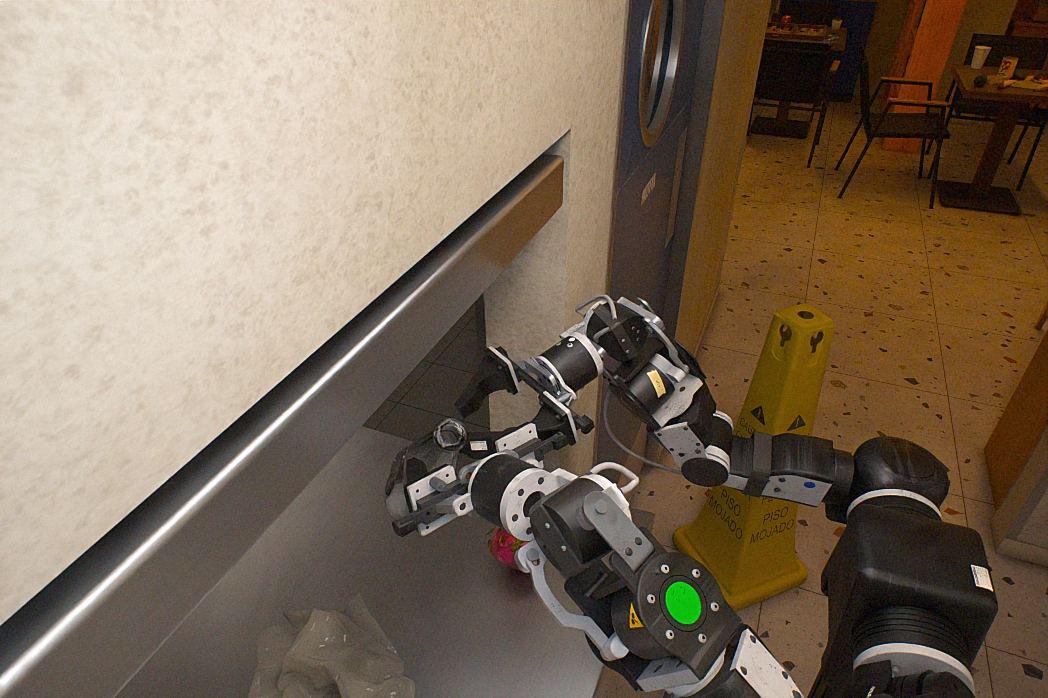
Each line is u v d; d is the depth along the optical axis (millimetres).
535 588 480
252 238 341
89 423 278
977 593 621
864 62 4055
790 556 2025
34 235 241
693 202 1873
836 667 693
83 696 293
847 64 6105
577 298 950
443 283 528
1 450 247
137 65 263
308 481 416
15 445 251
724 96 1995
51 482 268
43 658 271
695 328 2790
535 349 960
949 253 3837
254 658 851
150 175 279
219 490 344
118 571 300
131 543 311
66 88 240
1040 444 2020
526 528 522
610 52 839
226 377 345
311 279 391
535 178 679
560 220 831
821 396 2804
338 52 370
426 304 509
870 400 2781
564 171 794
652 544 455
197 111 293
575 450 1156
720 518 1999
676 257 1983
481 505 535
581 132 801
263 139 333
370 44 394
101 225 264
